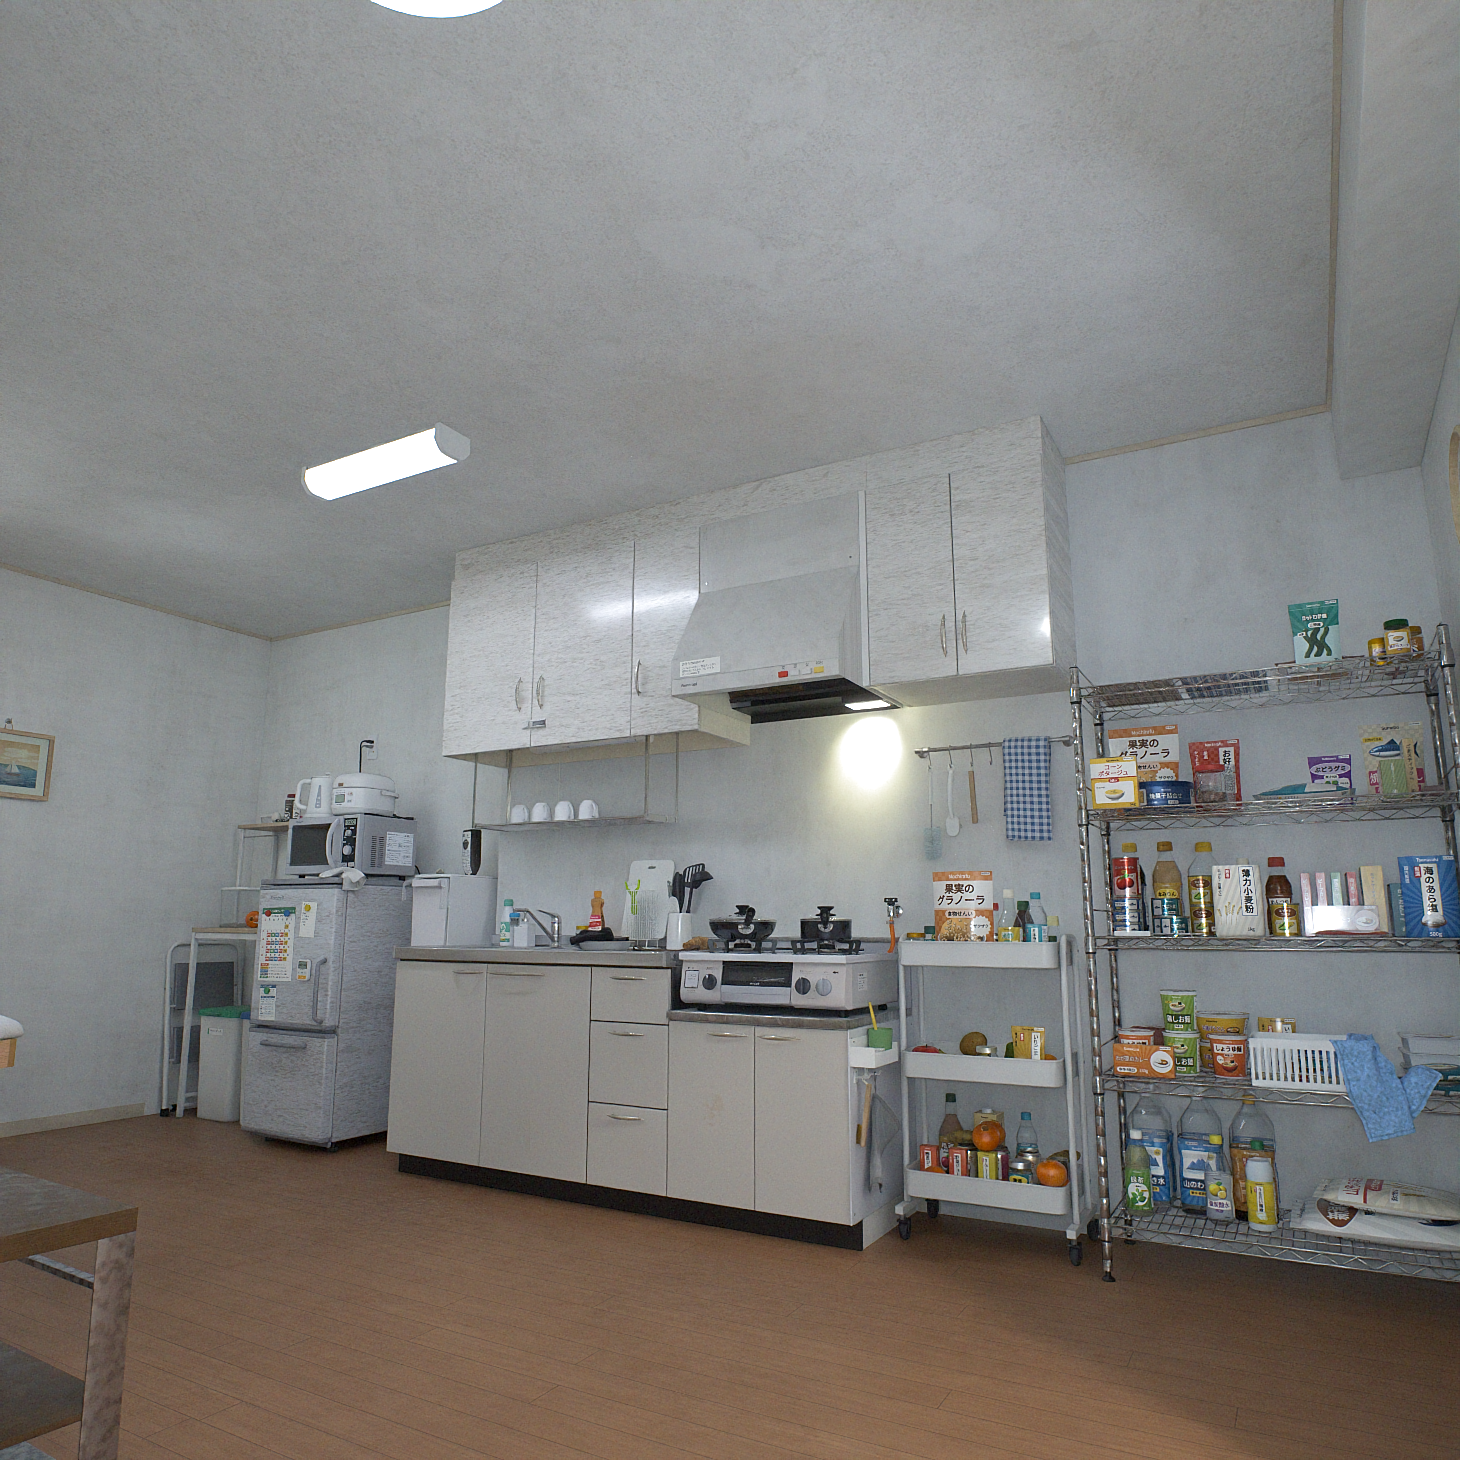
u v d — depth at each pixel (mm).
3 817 4257
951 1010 3243
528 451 3308
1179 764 3025
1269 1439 1746
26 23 1706
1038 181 2087
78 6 1676
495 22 1717
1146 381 2860
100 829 4606
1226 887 2578
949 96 1871
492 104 1894
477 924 4201
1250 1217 2508
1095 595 3229
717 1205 3026
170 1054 4794
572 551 3888
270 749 5342
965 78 1830
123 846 4691
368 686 5038
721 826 3772
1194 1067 2647
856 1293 2469
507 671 3927
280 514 3820
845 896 3485
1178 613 3095
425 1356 2091
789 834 3628
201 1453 1688
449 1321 2279
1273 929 2525
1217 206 2153
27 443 3242
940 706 3426
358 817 4216
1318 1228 2405
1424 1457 1675
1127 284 2424
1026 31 1730
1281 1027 2621
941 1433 1779
